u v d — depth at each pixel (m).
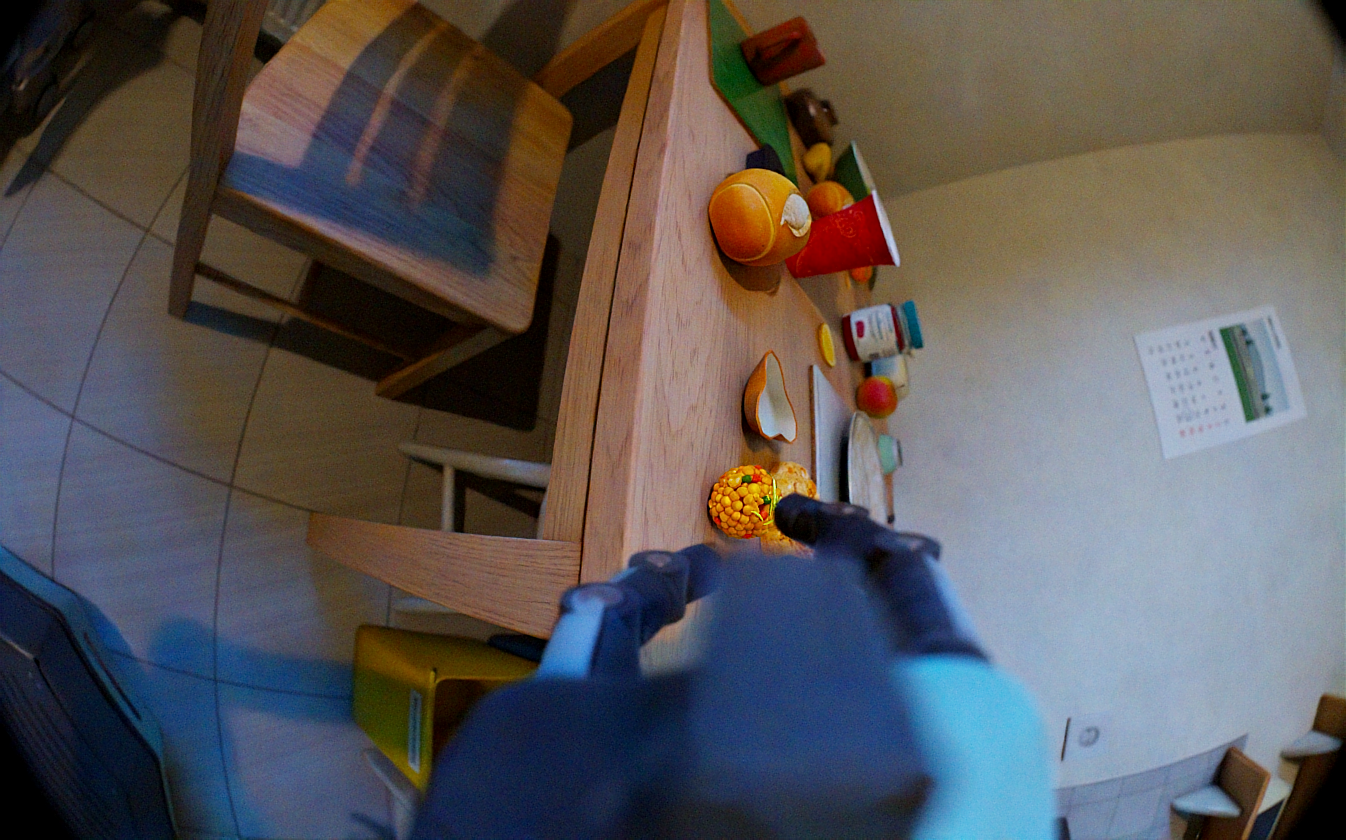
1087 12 0.420
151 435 0.399
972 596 0.658
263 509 0.556
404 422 0.821
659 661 0.206
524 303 0.554
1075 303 0.691
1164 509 0.485
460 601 0.295
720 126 0.399
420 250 0.438
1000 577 0.640
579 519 0.282
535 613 0.250
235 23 0.126
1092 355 0.647
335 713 0.550
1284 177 0.313
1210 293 0.490
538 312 1.167
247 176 0.273
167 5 0.267
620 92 0.811
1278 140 0.305
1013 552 0.642
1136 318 0.600
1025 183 0.813
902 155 0.887
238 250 0.554
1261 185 0.378
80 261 0.268
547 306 1.197
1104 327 0.642
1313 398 0.270
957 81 0.678
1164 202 0.581
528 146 0.591
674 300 0.274
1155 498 0.503
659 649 0.208
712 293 0.316
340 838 0.429
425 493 0.831
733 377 0.320
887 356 0.606
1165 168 0.582
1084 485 0.598
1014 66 0.602
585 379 0.325
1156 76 0.452
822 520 0.136
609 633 0.098
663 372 0.252
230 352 0.540
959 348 0.819
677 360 0.266
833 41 0.662
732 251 0.322
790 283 0.467
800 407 0.424
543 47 0.704
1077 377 0.658
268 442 0.585
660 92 0.345
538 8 0.623
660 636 0.211
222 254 0.526
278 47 0.556
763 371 0.315
